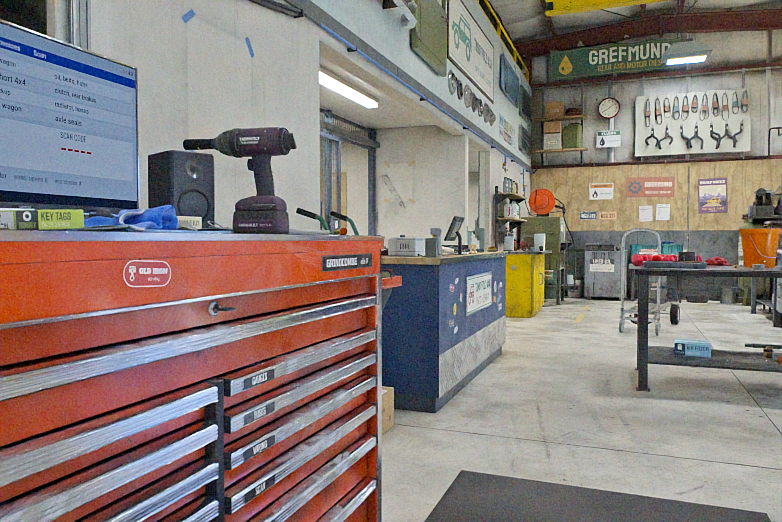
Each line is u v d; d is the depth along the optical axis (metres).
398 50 4.913
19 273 0.735
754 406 3.873
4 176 1.387
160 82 2.431
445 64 5.882
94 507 0.894
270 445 1.276
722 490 2.575
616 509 2.382
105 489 0.872
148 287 0.934
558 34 11.552
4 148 1.386
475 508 2.391
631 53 10.943
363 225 7.480
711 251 10.576
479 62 7.509
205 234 1.057
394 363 3.789
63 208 1.534
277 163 3.248
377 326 1.817
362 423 1.726
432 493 2.545
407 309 3.747
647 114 10.788
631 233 11.039
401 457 2.967
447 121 6.285
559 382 4.527
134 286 0.906
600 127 11.272
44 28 2.018
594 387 4.374
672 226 10.790
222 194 2.811
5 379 0.730
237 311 1.203
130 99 1.735
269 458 1.332
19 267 0.735
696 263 4.159
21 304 0.738
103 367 0.868
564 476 2.728
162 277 0.960
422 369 3.722
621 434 3.317
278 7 3.176
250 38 3.005
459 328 4.124
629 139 11.071
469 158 10.051
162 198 1.861
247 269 1.177
